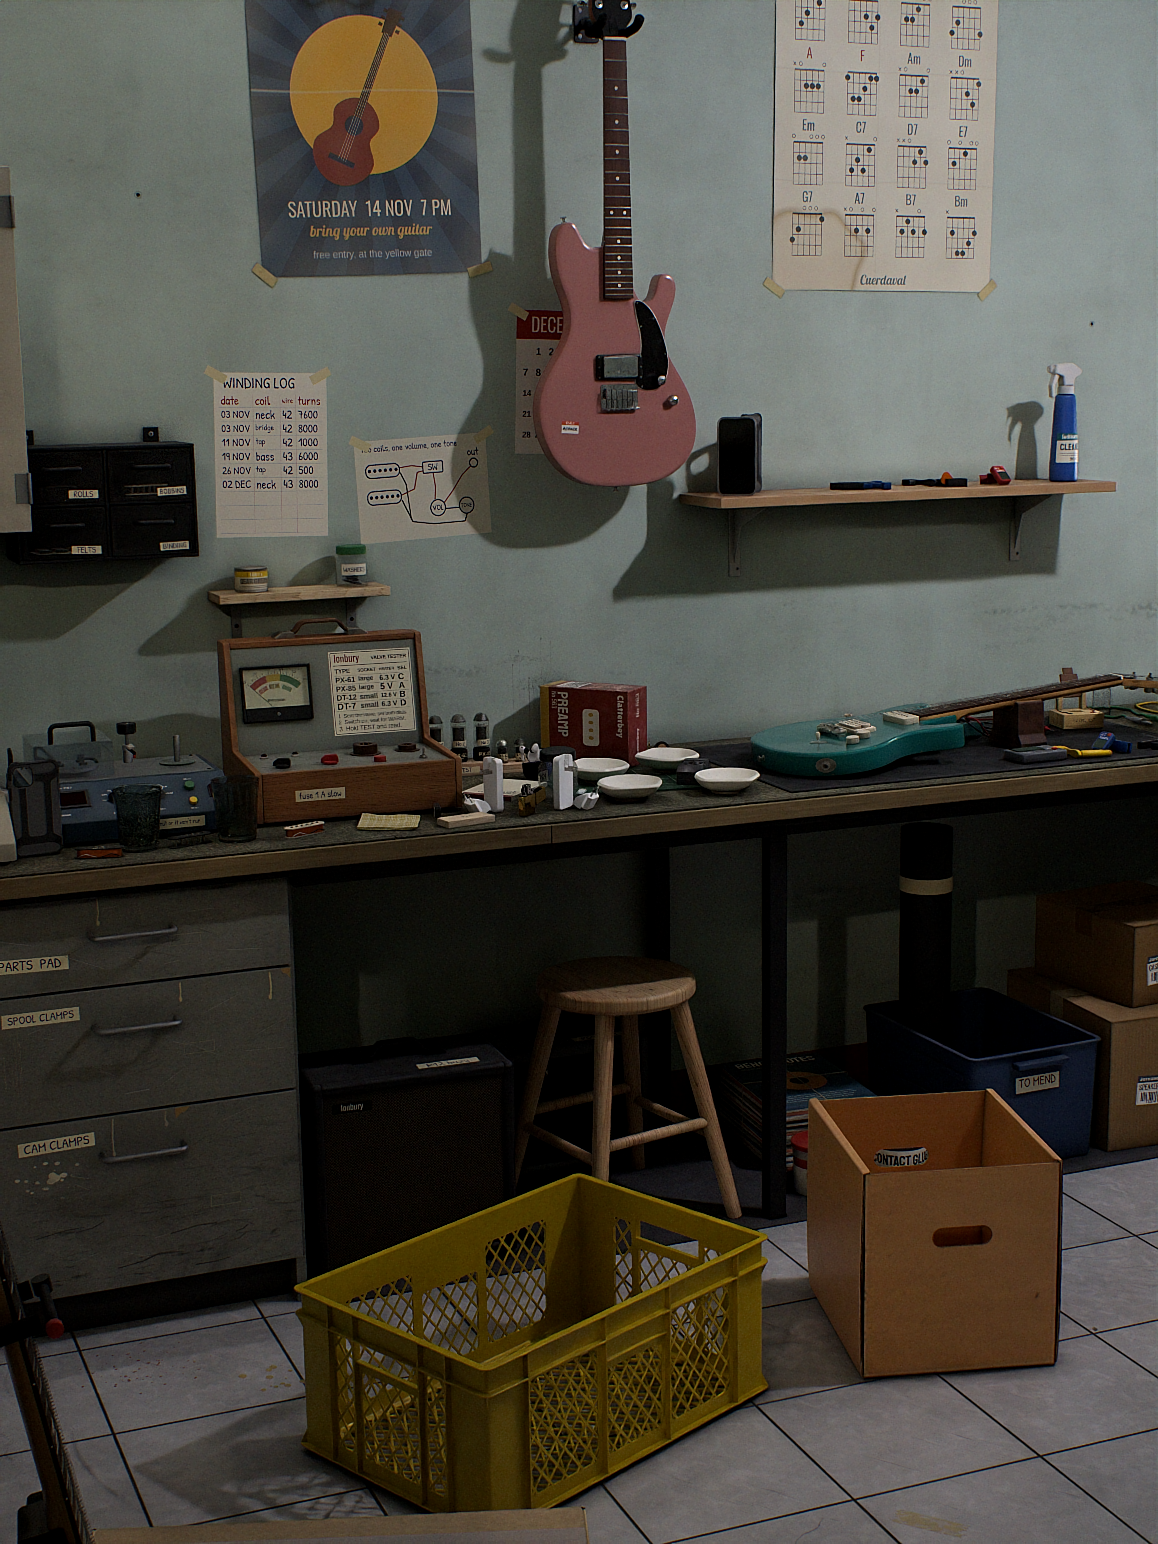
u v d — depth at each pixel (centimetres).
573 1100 412.1
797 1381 339.1
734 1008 456.6
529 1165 421.6
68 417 385.5
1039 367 458.2
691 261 424.8
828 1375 340.9
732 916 452.7
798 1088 432.7
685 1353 345.4
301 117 391.8
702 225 424.4
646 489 429.3
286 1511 303.1
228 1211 361.1
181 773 366.5
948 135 441.0
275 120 390.1
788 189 429.7
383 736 392.0
